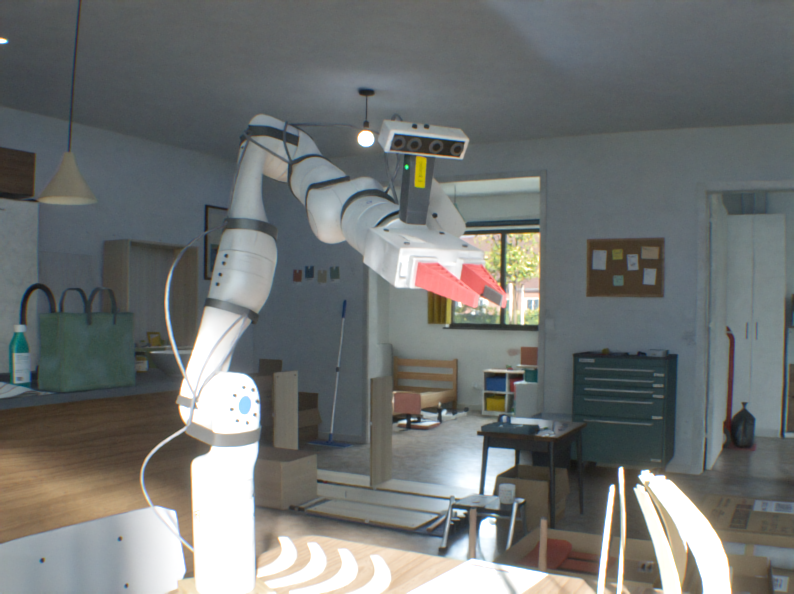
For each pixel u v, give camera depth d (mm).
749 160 5283
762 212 7384
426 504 4557
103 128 5582
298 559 1316
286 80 4496
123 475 2967
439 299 9358
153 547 1387
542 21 3501
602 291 5799
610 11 3337
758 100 4627
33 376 3130
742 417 6550
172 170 6307
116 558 1321
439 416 8054
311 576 1222
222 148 6433
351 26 3606
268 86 4616
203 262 6699
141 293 6010
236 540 1084
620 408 5300
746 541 3338
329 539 1441
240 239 1128
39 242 5147
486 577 1238
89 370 2515
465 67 4241
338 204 935
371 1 3293
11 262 4265
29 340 4401
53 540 1210
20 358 2462
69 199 3003
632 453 5268
